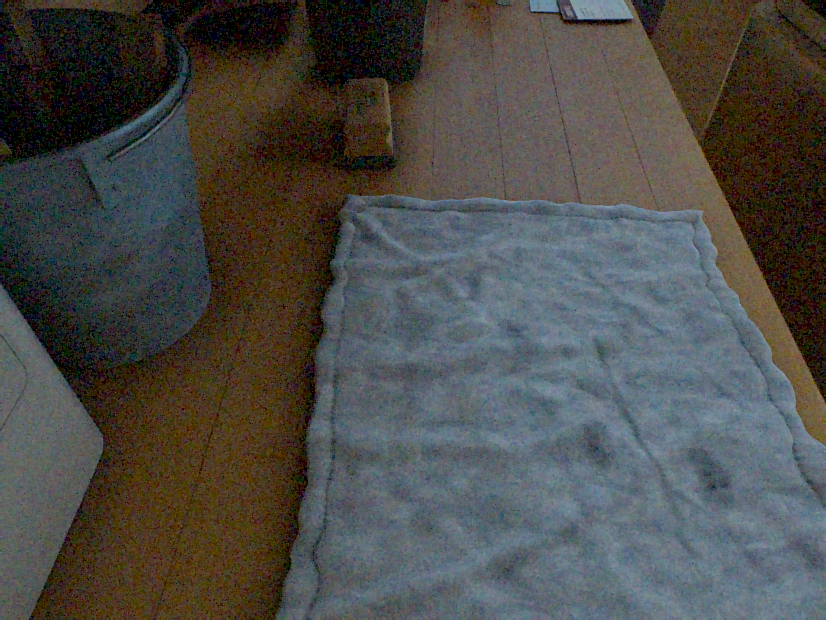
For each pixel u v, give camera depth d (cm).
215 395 43.6
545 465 39.3
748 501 37.9
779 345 46.9
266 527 37.2
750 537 36.4
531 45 80.9
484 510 37.4
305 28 84.0
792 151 81.0
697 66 265.0
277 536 36.8
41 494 34.0
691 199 59.0
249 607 34.1
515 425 41.4
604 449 40.0
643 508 37.4
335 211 57.5
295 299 49.9
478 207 56.4
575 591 34.3
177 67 37.4
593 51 79.8
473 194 59.4
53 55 44.2
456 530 36.4
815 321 81.4
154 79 37.9
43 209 33.4
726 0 312.0
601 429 41.1
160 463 40.0
